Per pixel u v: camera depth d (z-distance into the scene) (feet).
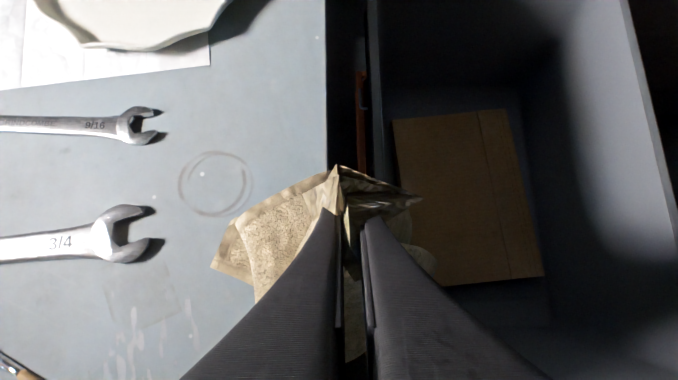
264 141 0.980
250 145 0.978
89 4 1.051
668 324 1.602
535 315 2.313
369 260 0.252
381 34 2.206
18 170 0.965
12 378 0.848
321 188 0.304
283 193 0.889
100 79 1.025
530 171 2.519
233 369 0.183
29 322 0.876
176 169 0.963
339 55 2.903
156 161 0.969
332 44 2.769
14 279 0.900
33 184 0.956
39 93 1.016
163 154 0.973
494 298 2.335
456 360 0.180
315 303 0.218
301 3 1.080
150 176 0.959
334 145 3.974
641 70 1.772
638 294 1.740
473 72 2.556
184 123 0.993
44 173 0.963
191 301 0.886
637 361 1.663
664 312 1.620
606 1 1.938
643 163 1.725
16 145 0.981
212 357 0.190
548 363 1.655
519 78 2.610
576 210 2.120
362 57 2.934
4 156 0.974
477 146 2.467
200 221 0.931
